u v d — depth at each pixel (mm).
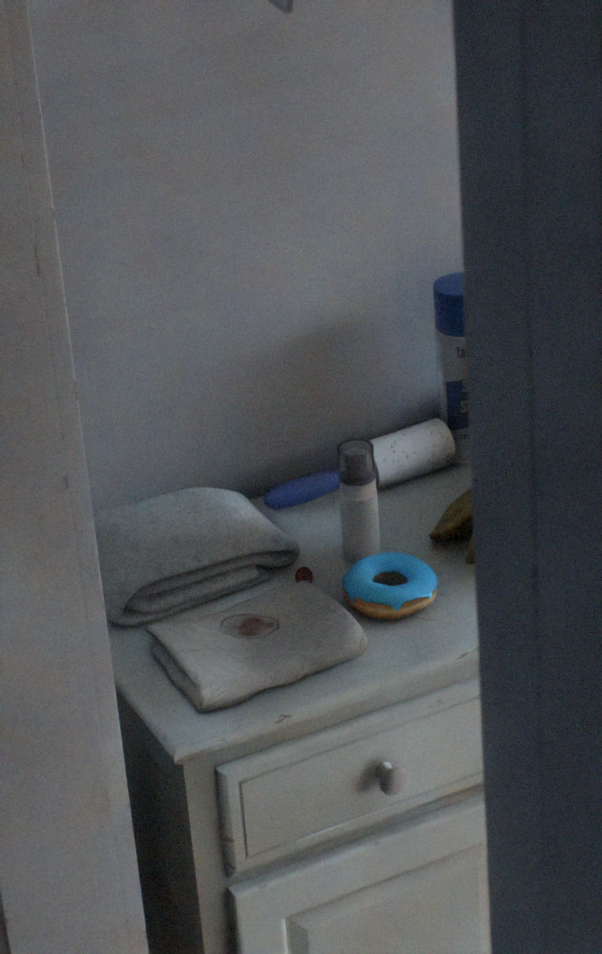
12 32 1939
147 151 2496
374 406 2760
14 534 2124
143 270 2551
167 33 2452
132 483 2653
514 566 1030
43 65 2405
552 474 975
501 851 1125
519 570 1026
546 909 1099
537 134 910
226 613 2491
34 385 2073
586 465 946
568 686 1014
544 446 974
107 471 2632
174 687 2387
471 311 1001
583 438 943
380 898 2492
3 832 2251
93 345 2560
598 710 995
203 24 2466
